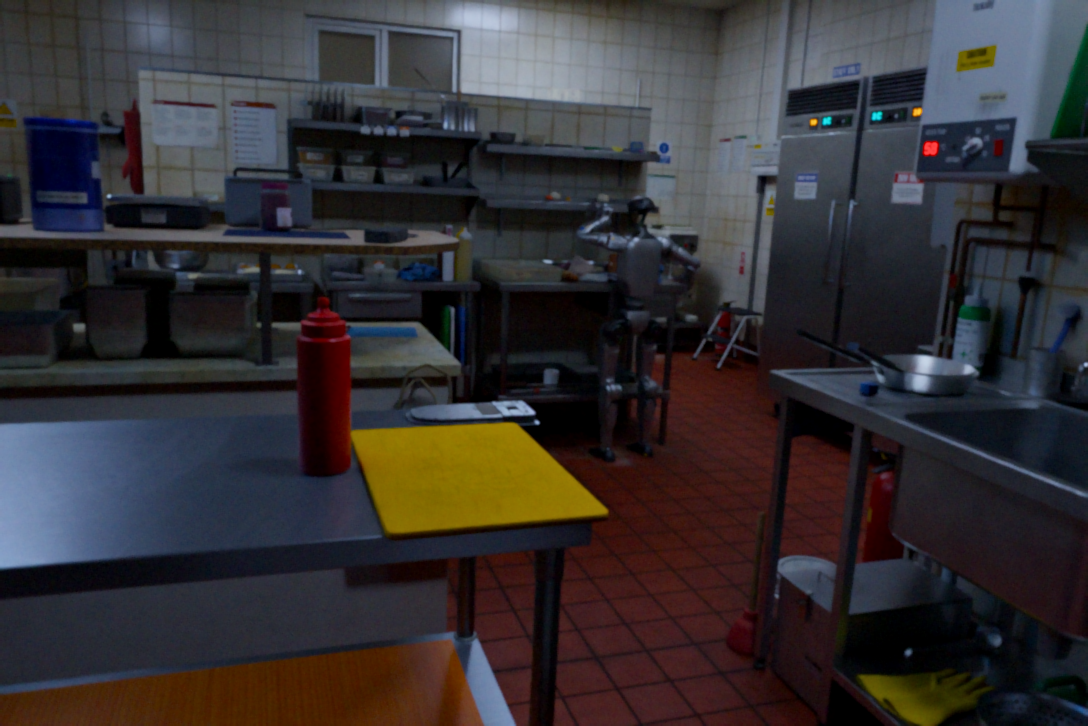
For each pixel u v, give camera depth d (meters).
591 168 4.716
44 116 5.947
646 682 2.337
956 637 2.273
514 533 1.104
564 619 2.660
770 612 2.388
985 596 2.406
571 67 7.020
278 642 2.301
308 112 4.205
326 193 4.313
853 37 5.658
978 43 2.015
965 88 2.056
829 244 4.518
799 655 2.283
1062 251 2.148
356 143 4.305
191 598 2.202
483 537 1.091
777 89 6.433
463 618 1.708
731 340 6.663
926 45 5.030
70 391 2.009
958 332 2.337
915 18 5.110
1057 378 2.088
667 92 7.324
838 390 2.116
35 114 5.929
